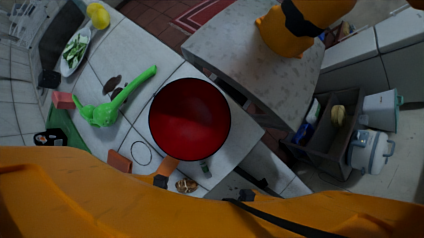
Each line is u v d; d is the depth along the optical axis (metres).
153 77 0.211
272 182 0.397
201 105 0.205
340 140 0.668
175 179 0.221
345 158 0.391
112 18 0.183
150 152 0.213
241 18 0.252
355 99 0.597
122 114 0.205
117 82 0.200
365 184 0.282
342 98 0.744
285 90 0.269
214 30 0.246
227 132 0.157
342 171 0.396
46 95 0.149
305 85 0.277
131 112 0.208
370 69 0.333
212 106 0.199
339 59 0.553
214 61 0.249
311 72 0.280
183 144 0.191
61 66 0.146
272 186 0.398
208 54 0.247
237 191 0.280
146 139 0.213
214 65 0.250
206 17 0.980
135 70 0.205
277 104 0.267
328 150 0.730
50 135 0.114
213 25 0.246
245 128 0.232
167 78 0.214
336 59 0.592
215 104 0.193
